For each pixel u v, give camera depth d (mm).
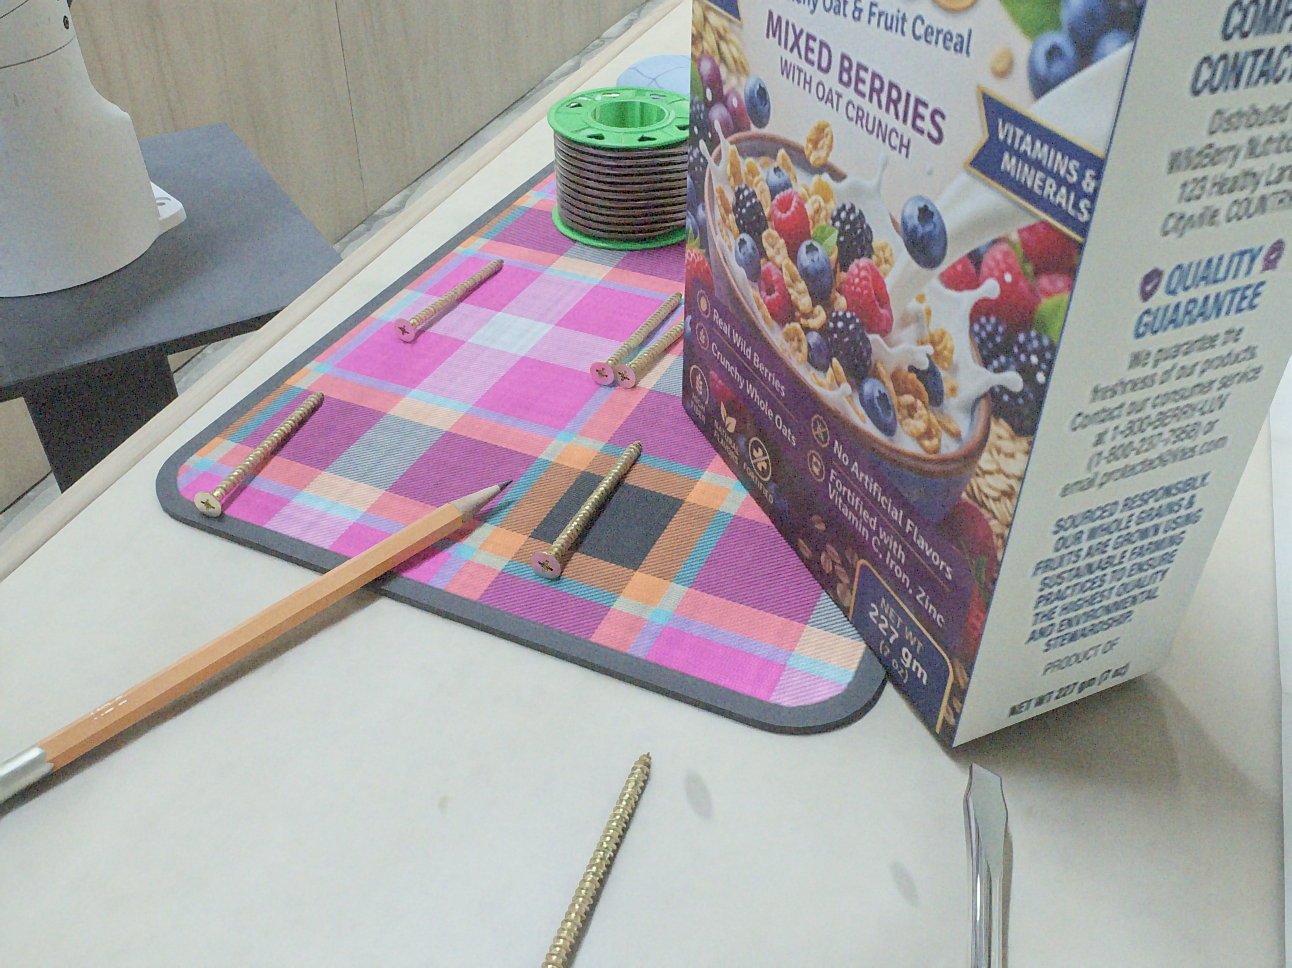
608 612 278
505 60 2510
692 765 246
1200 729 253
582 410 344
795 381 270
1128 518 220
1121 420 200
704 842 231
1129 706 259
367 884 223
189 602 283
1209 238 181
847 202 229
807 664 265
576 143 408
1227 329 197
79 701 258
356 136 2038
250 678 264
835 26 217
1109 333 185
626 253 423
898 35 199
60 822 233
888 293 223
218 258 772
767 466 297
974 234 194
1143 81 156
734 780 243
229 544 300
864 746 250
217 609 282
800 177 244
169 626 277
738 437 310
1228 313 194
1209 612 282
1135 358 191
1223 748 249
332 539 298
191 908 218
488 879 224
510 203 456
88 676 264
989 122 183
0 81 666
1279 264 192
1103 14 155
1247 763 246
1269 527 308
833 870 226
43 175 706
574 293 400
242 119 1738
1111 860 227
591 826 234
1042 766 246
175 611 281
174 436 338
